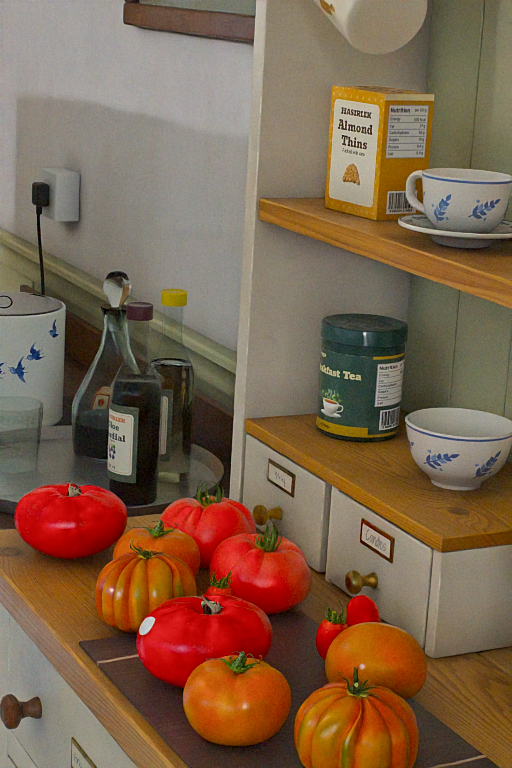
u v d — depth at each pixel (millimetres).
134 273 2582
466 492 1485
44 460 2137
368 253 1444
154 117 2470
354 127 1535
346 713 1131
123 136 2590
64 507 1536
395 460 1572
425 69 1684
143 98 2505
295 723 1165
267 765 1177
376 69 1659
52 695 1488
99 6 2652
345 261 1699
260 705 1174
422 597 1393
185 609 1284
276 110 1620
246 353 1675
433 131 1680
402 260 1392
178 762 1181
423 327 1720
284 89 1618
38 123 2964
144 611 1369
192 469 2135
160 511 1947
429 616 1387
